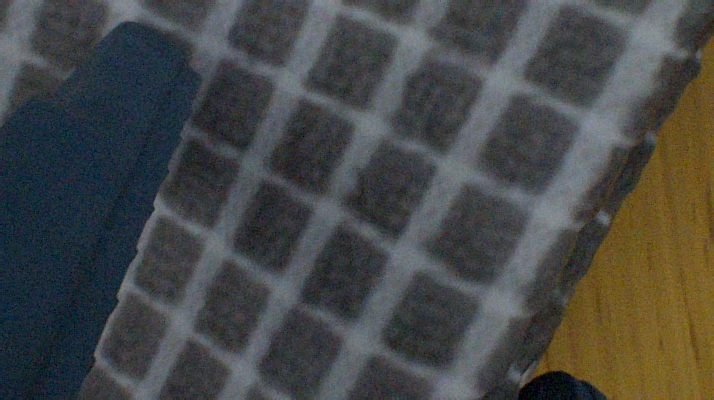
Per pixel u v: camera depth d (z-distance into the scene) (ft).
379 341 0.418
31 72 0.468
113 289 0.285
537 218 0.405
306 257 0.437
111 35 0.416
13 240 0.265
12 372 0.232
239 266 0.451
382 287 0.419
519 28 0.407
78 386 0.248
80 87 0.372
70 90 0.382
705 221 0.639
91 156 0.320
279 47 0.442
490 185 0.407
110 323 0.484
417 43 0.423
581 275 0.447
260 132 0.450
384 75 0.427
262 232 0.446
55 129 0.318
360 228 0.426
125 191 0.326
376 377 0.417
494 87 0.409
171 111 0.390
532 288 0.409
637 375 0.653
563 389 0.490
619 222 0.645
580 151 0.401
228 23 0.451
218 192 0.458
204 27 0.454
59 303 0.259
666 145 0.637
